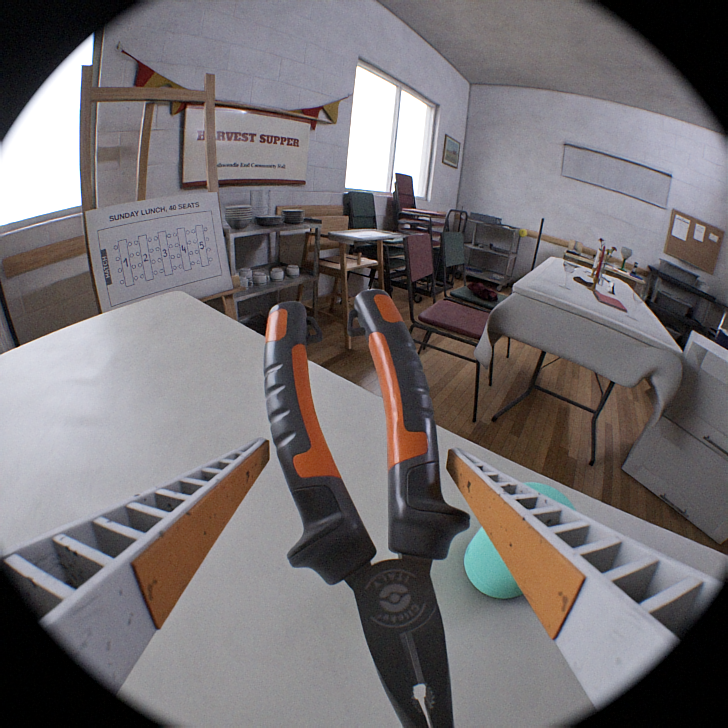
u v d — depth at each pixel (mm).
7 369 344
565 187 3176
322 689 125
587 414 1645
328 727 101
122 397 355
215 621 156
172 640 132
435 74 2615
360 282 3073
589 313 964
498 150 3505
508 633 161
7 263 730
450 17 1679
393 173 2917
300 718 104
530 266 3898
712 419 794
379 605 77
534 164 3298
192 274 1087
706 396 819
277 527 242
